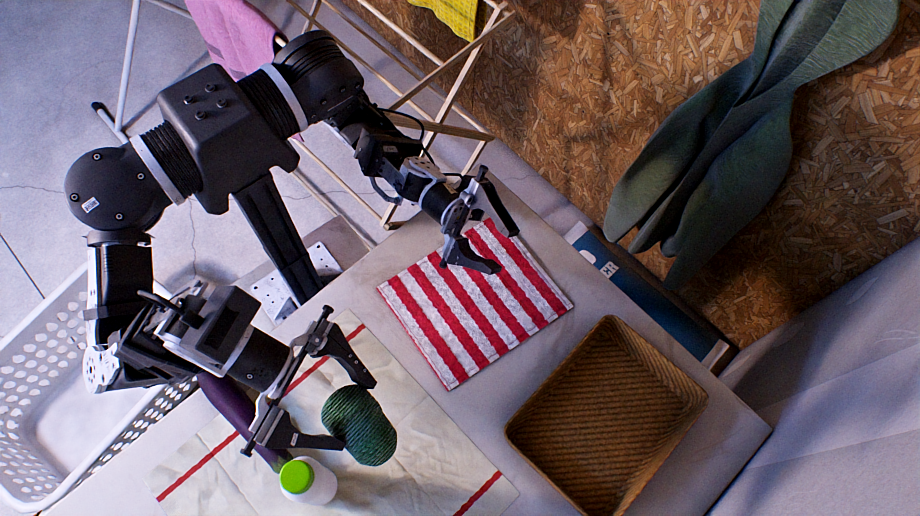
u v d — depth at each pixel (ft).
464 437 3.127
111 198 2.498
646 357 3.248
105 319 2.528
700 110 4.156
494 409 3.190
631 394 3.220
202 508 2.960
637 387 3.236
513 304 3.410
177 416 3.137
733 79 4.031
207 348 1.806
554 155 6.654
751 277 5.463
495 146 7.356
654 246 6.320
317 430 3.123
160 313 2.113
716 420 3.191
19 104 7.458
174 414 3.141
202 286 2.123
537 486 3.042
